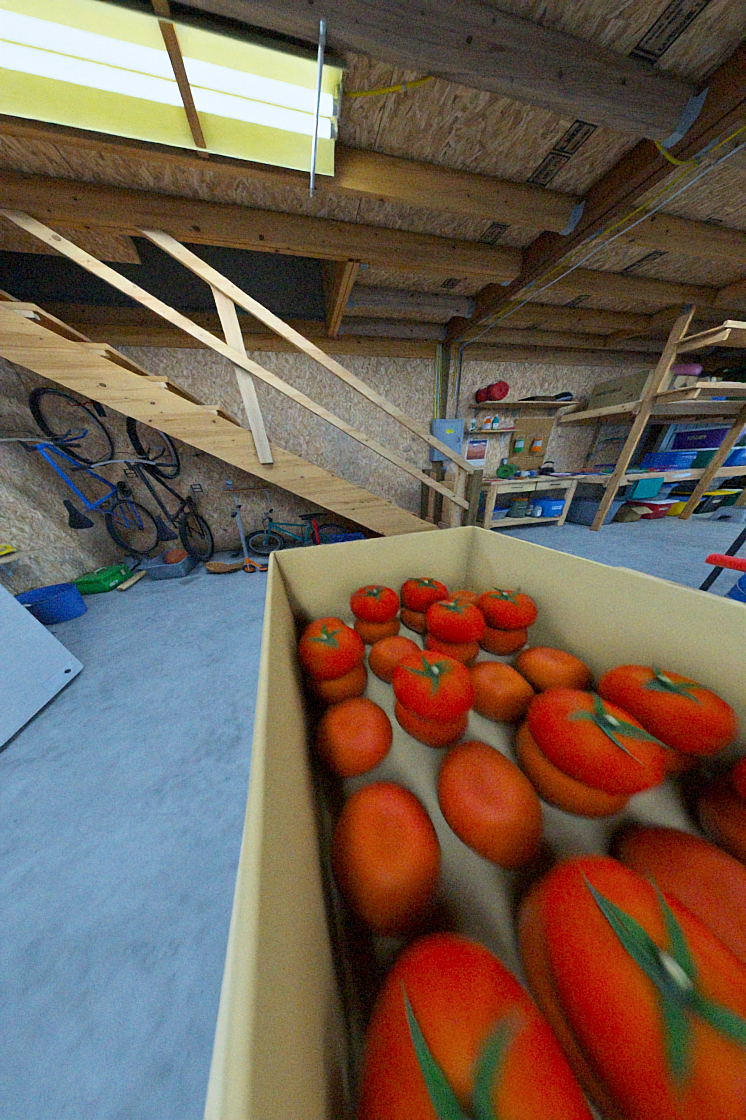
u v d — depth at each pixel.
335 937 0.133
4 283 1.853
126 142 0.911
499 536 0.344
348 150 1.038
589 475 3.127
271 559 0.290
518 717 0.223
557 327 2.599
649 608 0.209
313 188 1.068
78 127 0.857
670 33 0.794
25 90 0.795
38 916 0.567
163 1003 0.468
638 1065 0.071
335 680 0.247
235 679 1.183
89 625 1.670
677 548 2.481
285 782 0.111
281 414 2.539
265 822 0.077
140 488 2.552
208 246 1.999
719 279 1.974
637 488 2.950
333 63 0.752
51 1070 0.419
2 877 0.625
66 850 0.666
